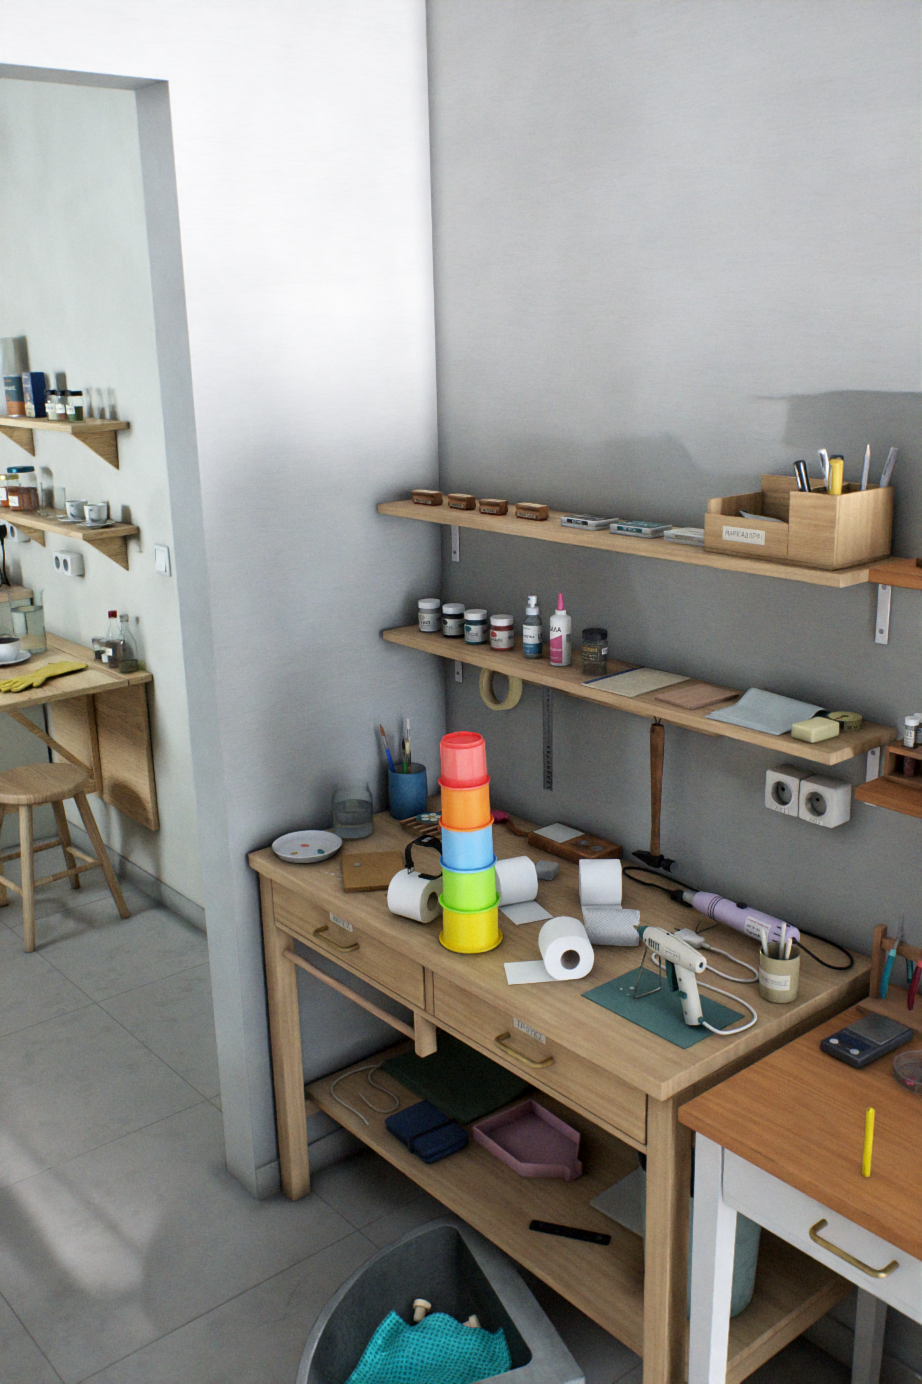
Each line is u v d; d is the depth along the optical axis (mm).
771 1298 2070
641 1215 2257
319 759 2551
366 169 2356
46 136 3643
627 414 2185
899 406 1798
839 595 1933
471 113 2330
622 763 2359
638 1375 2205
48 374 3946
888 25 1704
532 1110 2565
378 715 2624
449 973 2026
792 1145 1600
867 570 1767
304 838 2516
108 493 3787
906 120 1710
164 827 3943
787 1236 1614
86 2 1983
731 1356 1957
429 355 2528
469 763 1980
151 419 3493
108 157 3392
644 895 2250
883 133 1738
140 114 2178
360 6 2283
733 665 2115
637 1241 2205
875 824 1964
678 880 2308
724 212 1957
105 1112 2978
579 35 2105
